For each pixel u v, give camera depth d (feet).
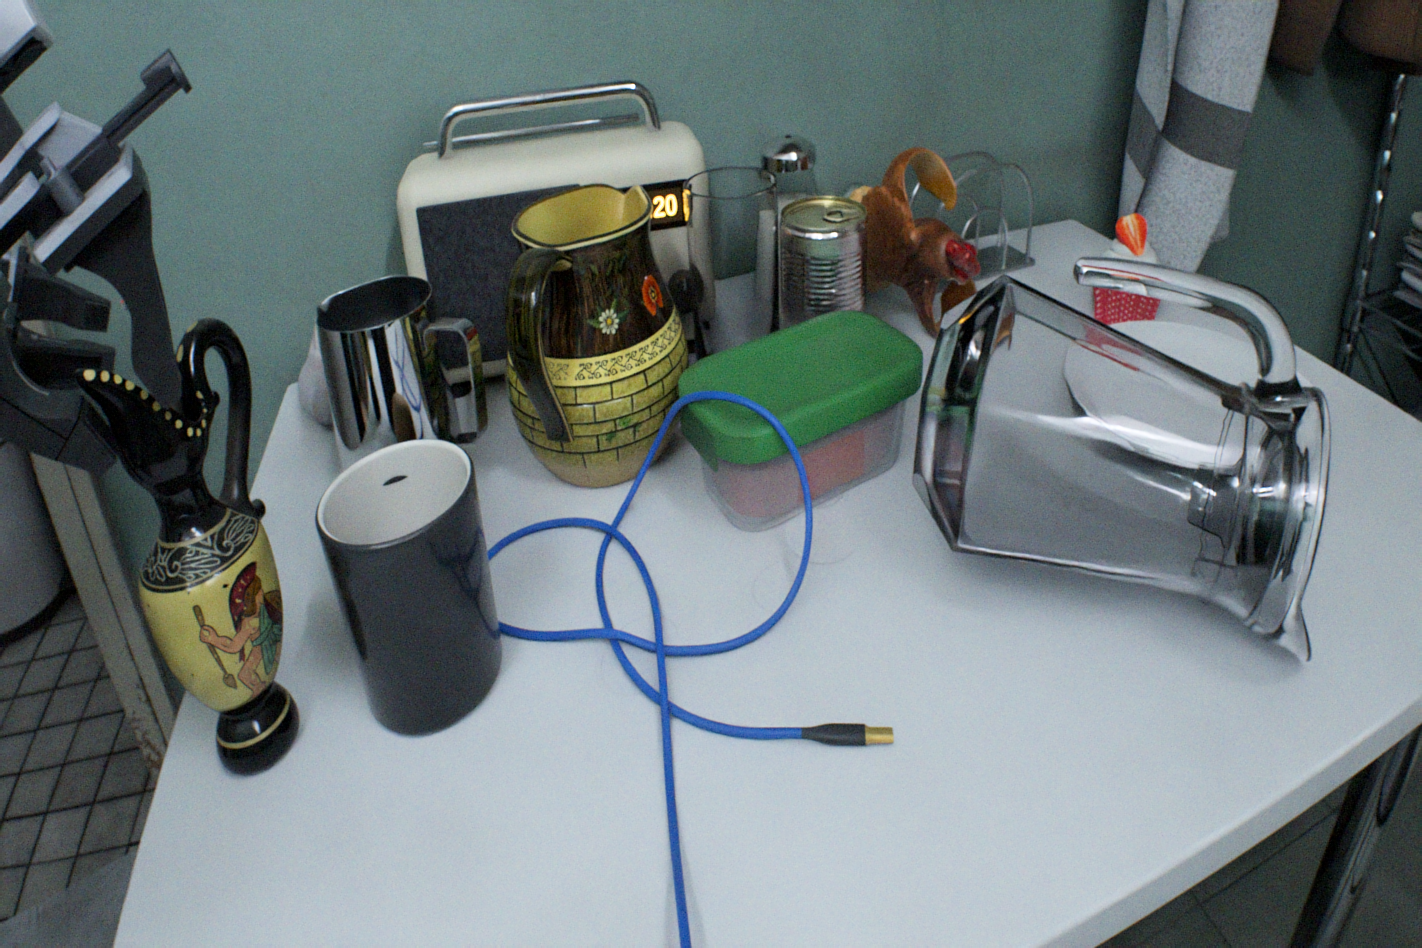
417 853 1.132
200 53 2.001
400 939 1.027
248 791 1.212
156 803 1.185
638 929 1.039
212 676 1.132
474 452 1.991
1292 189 3.545
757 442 1.551
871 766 1.225
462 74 2.252
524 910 1.063
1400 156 3.769
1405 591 1.414
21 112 1.873
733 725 1.281
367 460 1.349
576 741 1.288
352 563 1.167
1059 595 1.494
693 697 1.350
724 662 1.408
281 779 1.232
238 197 2.145
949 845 1.112
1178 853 1.067
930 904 1.045
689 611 1.513
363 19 2.120
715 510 1.756
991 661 1.378
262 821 1.169
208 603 1.100
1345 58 3.413
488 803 1.199
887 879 1.078
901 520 1.698
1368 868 1.879
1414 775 3.821
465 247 2.040
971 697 1.319
